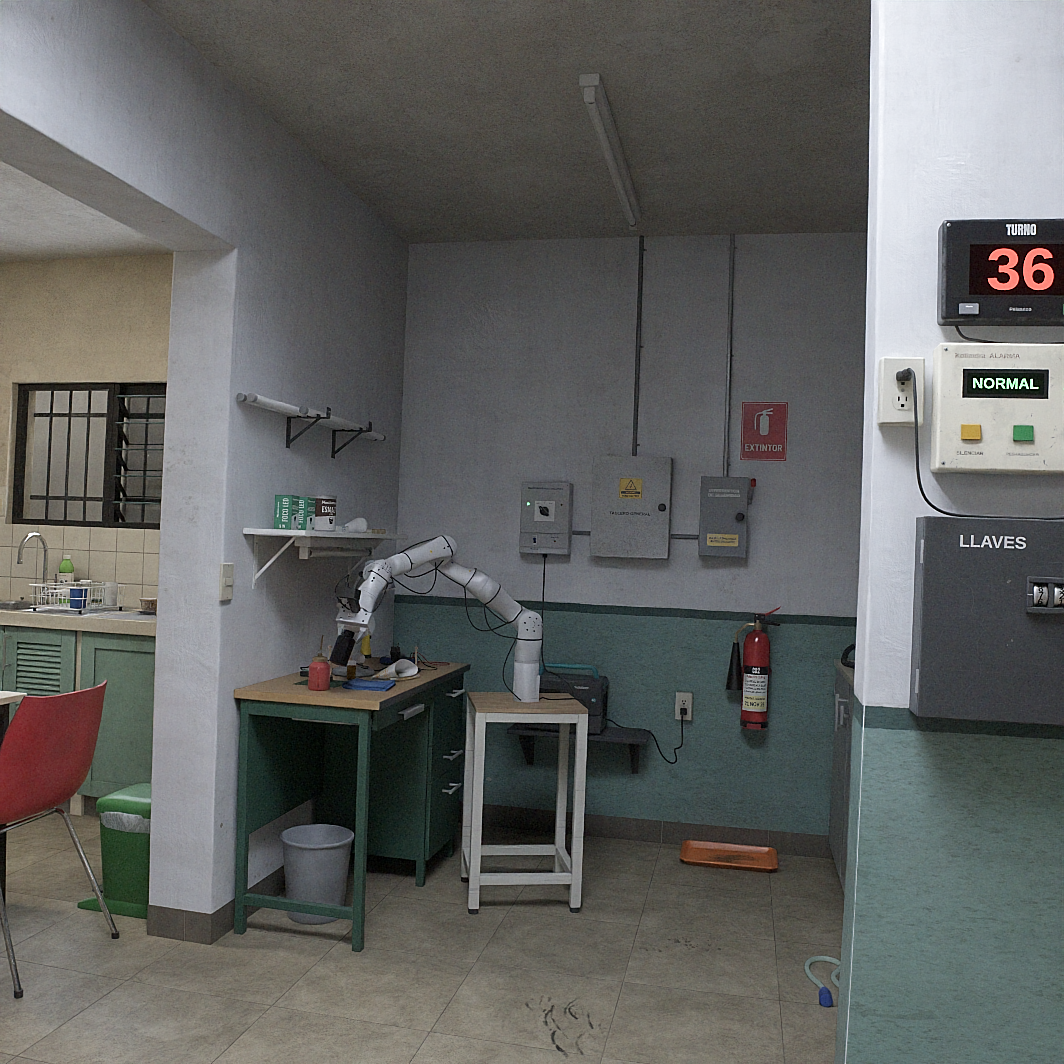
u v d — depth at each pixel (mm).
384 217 4264
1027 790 1677
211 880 3055
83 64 2312
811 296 4234
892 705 1730
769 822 4230
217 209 2952
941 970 1701
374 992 2784
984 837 1691
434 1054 2452
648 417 4379
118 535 4955
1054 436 1623
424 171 3705
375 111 3183
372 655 4368
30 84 2141
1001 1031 1676
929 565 1638
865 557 1792
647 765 4349
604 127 3107
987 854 1689
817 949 3196
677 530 4342
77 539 5008
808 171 3542
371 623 3165
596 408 4432
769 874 3948
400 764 3691
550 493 4371
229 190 3015
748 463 4281
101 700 3029
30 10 2124
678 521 4342
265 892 3414
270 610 3397
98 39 2361
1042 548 1599
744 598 4272
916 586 1699
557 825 3785
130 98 2502
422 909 3443
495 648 4512
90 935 3068
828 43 2622
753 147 3352
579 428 4447
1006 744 1686
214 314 3088
